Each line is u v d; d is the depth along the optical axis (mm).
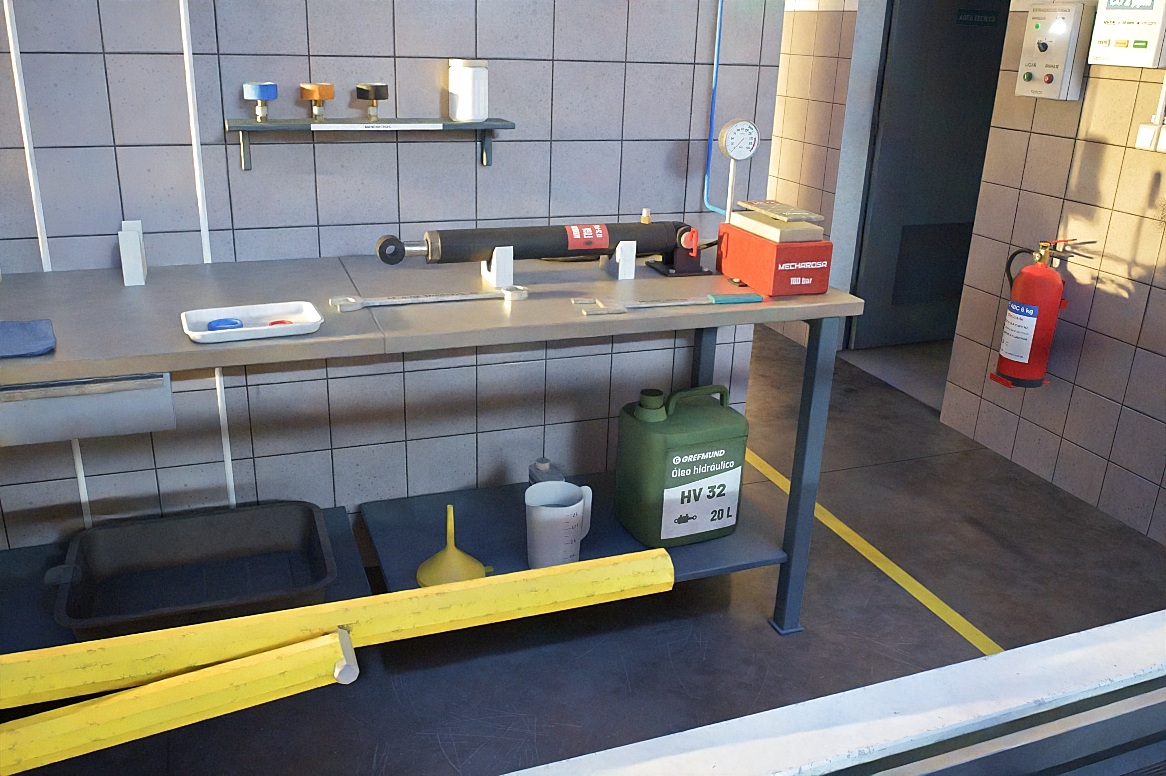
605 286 2192
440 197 2430
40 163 2086
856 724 669
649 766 624
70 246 2164
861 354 4691
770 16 2579
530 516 2255
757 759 633
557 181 2525
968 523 3078
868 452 3584
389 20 2244
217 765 1964
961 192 4670
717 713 2177
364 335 1792
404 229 2425
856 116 4322
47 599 2115
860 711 682
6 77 2008
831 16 4319
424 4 2259
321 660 608
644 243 2275
